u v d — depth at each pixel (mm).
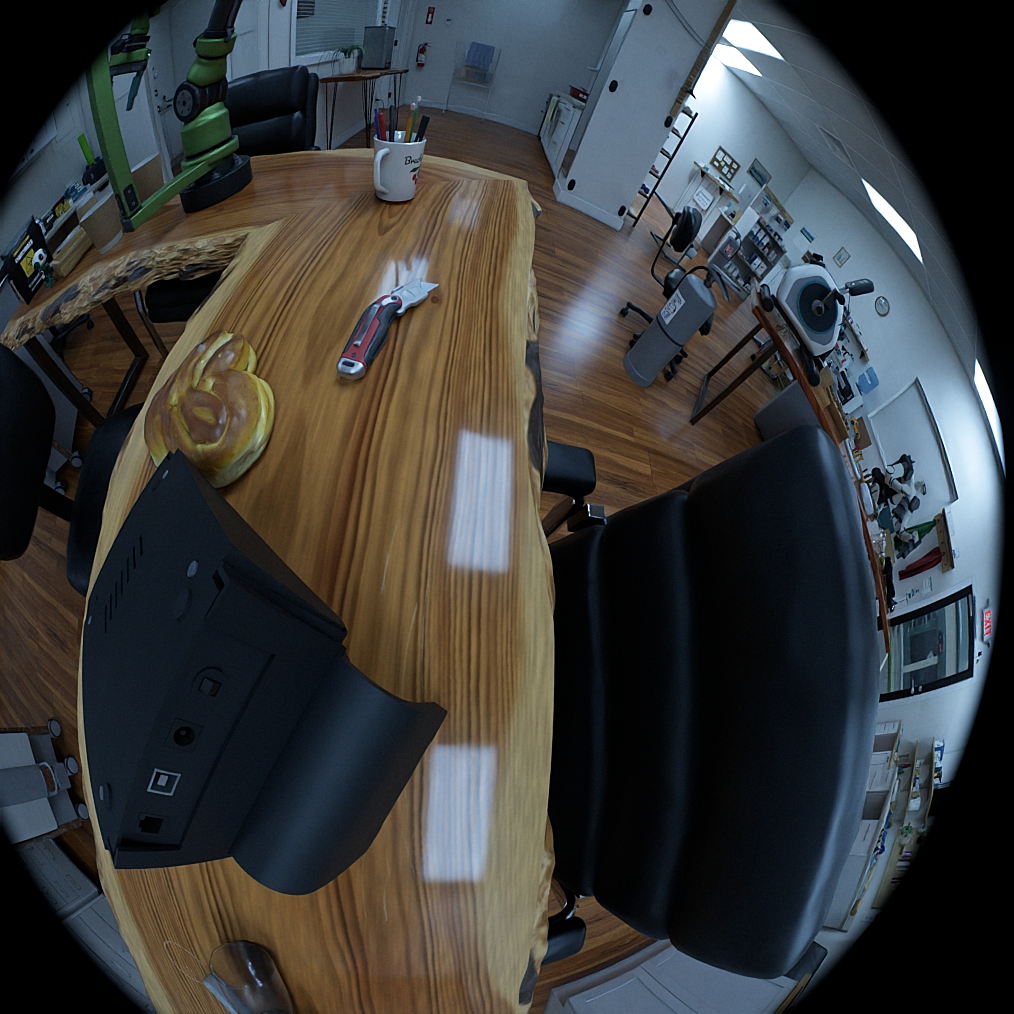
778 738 127
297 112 515
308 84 461
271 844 88
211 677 73
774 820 99
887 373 1380
